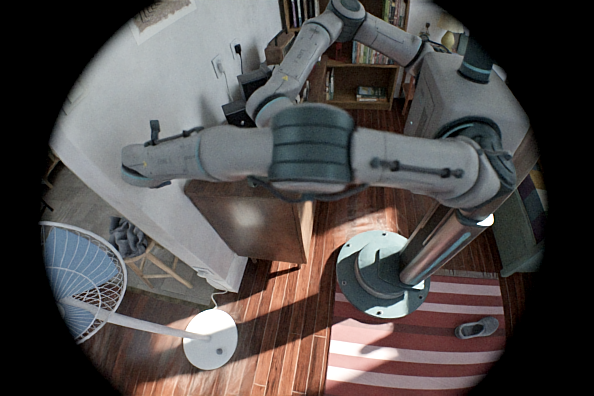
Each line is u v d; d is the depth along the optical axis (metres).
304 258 1.146
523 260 1.002
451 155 0.249
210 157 0.242
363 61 1.890
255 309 1.265
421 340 1.065
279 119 0.214
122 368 1.114
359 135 0.220
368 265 1.192
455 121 0.340
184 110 0.767
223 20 0.911
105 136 0.489
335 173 0.209
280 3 1.644
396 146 0.233
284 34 1.196
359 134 0.221
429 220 0.829
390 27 0.483
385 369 1.015
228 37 0.979
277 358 1.107
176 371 1.103
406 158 0.237
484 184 0.259
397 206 1.553
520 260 1.028
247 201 0.774
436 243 0.747
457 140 0.267
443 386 0.922
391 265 1.161
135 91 0.553
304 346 1.128
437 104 0.373
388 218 1.507
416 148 0.240
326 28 0.431
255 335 1.184
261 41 1.375
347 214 1.562
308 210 1.069
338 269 1.293
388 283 1.125
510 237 1.151
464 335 1.030
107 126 0.490
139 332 1.239
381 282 1.132
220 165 0.246
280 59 1.108
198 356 1.122
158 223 0.702
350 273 1.272
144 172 0.353
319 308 1.231
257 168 0.240
